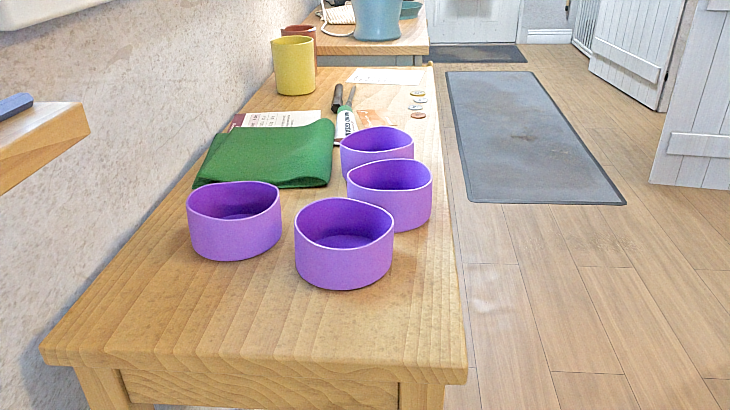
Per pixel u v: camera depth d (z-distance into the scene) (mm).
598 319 1532
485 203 2146
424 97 959
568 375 1353
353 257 458
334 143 765
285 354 411
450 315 445
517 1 4439
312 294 474
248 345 420
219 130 883
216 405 475
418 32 1268
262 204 588
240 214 598
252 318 448
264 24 1140
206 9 817
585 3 4397
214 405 475
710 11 1879
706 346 1429
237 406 473
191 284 491
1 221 414
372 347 415
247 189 585
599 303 1593
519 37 4577
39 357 460
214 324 443
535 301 1609
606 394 1298
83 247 519
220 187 577
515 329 1504
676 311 1554
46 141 244
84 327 443
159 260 527
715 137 2065
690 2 2726
